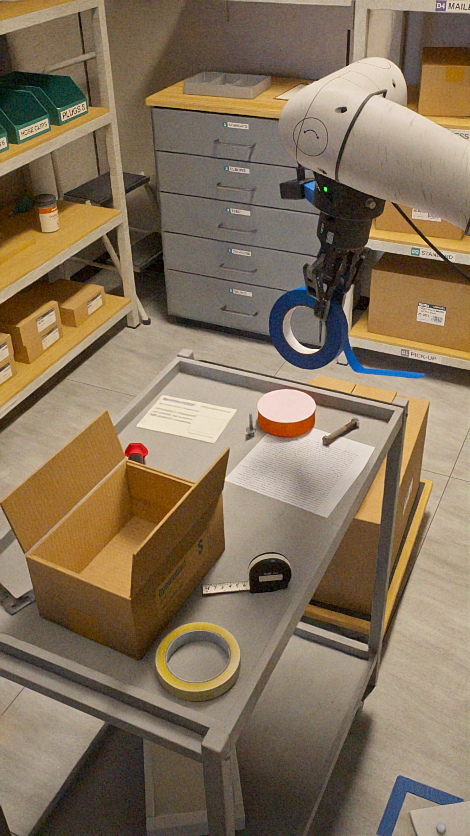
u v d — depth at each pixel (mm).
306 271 1159
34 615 1081
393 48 2864
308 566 1141
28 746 1856
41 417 2927
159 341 3352
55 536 1060
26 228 3024
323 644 1820
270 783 1556
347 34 2957
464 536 2373
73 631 1056
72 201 3351
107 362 3226
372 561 1879
